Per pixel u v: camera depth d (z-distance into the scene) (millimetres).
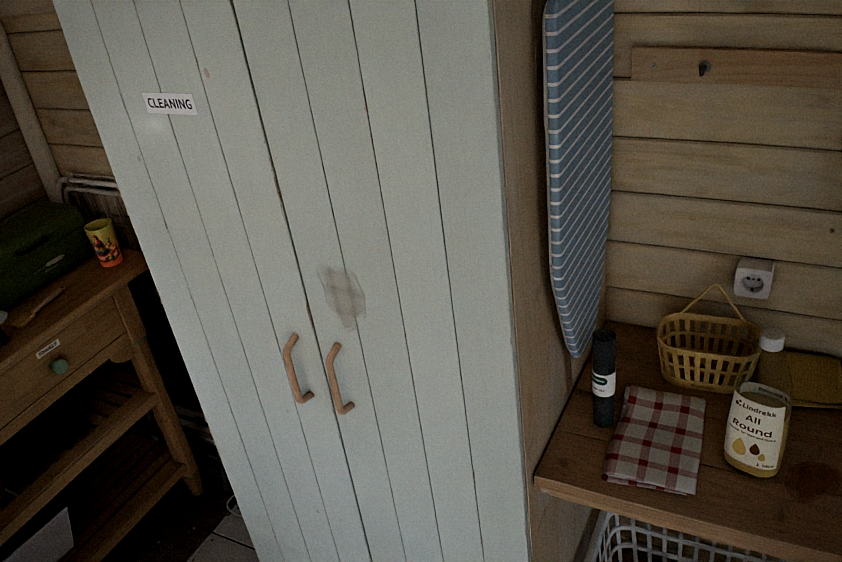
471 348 1136
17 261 2001
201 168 1202
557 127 1002
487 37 854
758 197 1343
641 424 1344
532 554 1376
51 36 1999
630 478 1242
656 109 1345
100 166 2203
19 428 1878
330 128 1033
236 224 1236
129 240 2308
